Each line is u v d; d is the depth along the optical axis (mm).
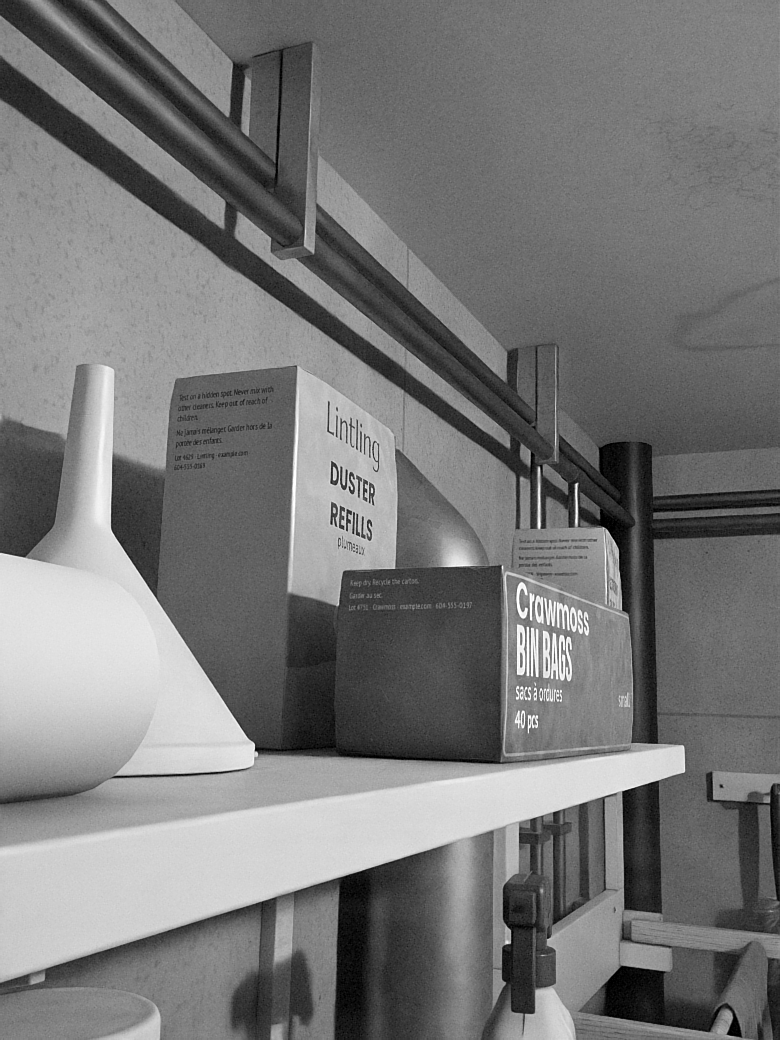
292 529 446
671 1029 924
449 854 773
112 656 198
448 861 772
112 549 318
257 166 670
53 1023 304
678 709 1698
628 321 1176
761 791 1612
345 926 810
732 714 1662
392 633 404
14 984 185
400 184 882
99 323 576
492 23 673
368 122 790
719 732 1666
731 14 660
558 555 619
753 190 877
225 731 300
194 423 473
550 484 1439
